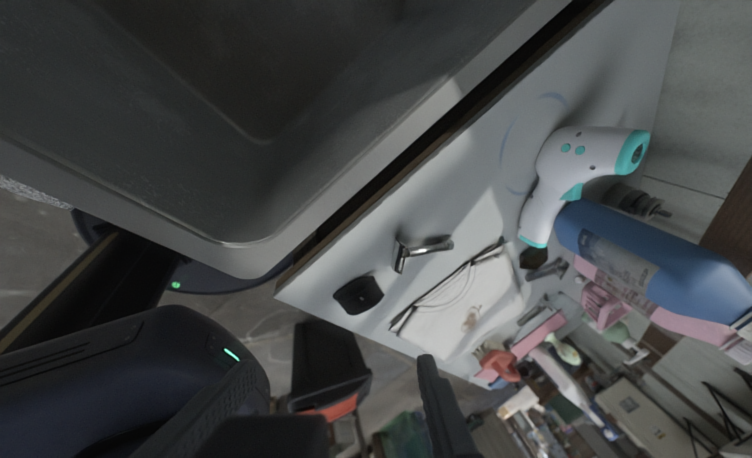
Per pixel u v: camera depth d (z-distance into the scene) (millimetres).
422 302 371
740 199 329
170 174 214
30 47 181
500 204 321
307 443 60
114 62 256
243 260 224
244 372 145
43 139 145
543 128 275
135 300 525
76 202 157
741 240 364
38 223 761
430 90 206
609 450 3298
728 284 249
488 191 298
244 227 235
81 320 411
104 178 161
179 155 242
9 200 708
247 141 424
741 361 325
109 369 213
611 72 267
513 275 412
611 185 399
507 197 318
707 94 285
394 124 210
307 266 261
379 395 2519
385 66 314
